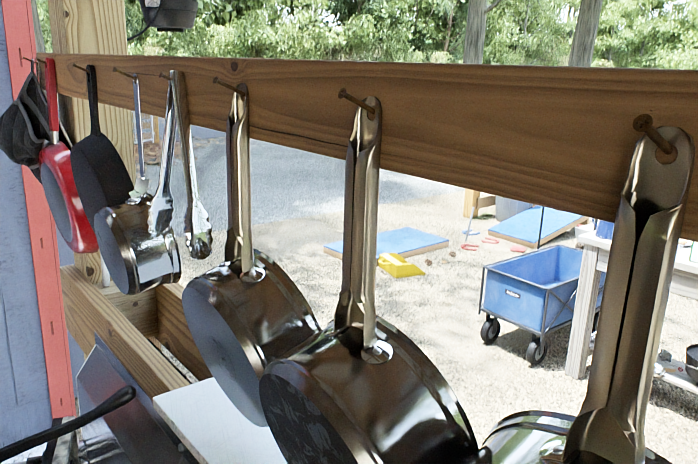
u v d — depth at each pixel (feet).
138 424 3.680
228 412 3.008
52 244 8.652
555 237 21.776
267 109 2.043
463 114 1.366
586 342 11.550
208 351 2.505
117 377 4.089
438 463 1.625
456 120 1.385
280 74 1.947
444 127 1.418
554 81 1.173
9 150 4.582
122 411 3.858
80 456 3.904
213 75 2.325
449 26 159.775
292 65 1.884
